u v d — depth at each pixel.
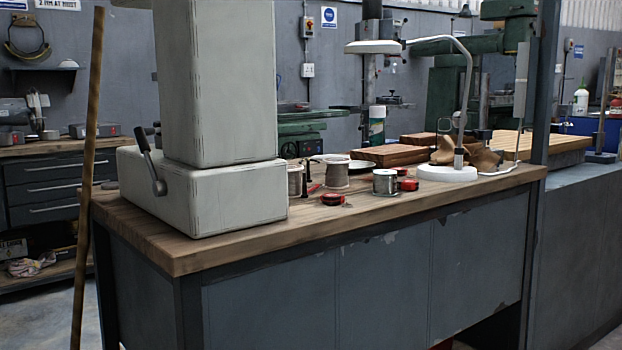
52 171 2.575
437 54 4.772
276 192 0.983
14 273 2.604
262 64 0.925
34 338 2.250
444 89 4.656
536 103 1.576
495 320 1.874
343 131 4.640
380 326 1.217
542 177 1.567
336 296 1.105
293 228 0.968
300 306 1.042
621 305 2.278
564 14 6.932
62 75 3.099
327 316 1.097
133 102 3.395
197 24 0.834
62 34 3.065
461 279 1.410
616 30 8.067
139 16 3.334
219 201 0.906
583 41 7.340
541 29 1.534
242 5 0.881
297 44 4.167
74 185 2.617
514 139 2.063
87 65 3.180
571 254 1.858
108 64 3.258
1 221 2.468
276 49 4.046
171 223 0.963
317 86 4.367
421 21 5.081
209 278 0.889
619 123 2.426
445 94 4.654
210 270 0.887
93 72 1.171
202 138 0.872
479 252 1.448
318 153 3.330
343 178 1.279
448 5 5.409
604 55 7.848
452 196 1.281
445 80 4.634
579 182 1.808
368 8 3.932
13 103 2.548
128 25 3.299
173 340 1.043
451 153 1.465
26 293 2.727
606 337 2.197
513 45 4.150
